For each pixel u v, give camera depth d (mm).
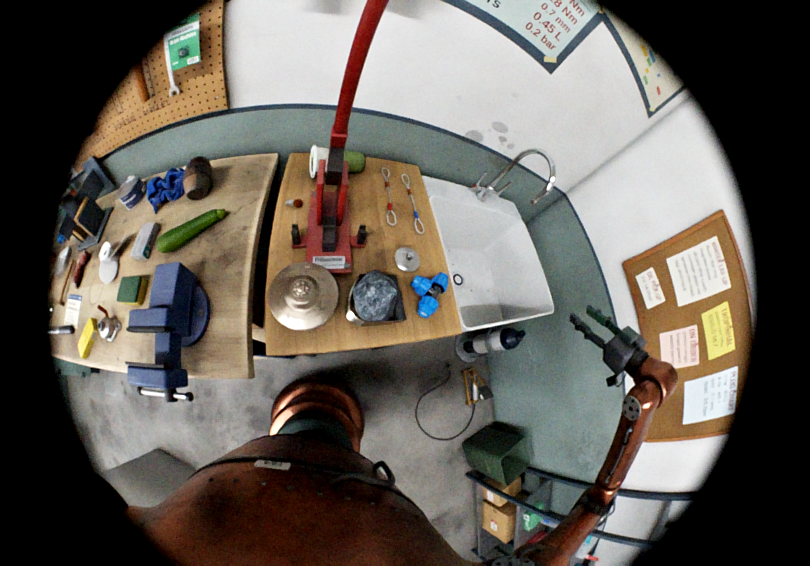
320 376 1047
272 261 386
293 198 445
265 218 633
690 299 269
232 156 418
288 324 306
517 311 940
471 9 129
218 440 740
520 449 1053
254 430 867
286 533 67
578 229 810
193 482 82
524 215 1053
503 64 272
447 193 713
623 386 565
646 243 467
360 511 126
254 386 958
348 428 694
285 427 525
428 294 463
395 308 429
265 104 311
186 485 73
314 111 387
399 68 307
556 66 225
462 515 1053
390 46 243
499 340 1153
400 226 529
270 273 377
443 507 1047
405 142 559
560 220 906
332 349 381
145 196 258
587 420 718
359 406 997
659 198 350
